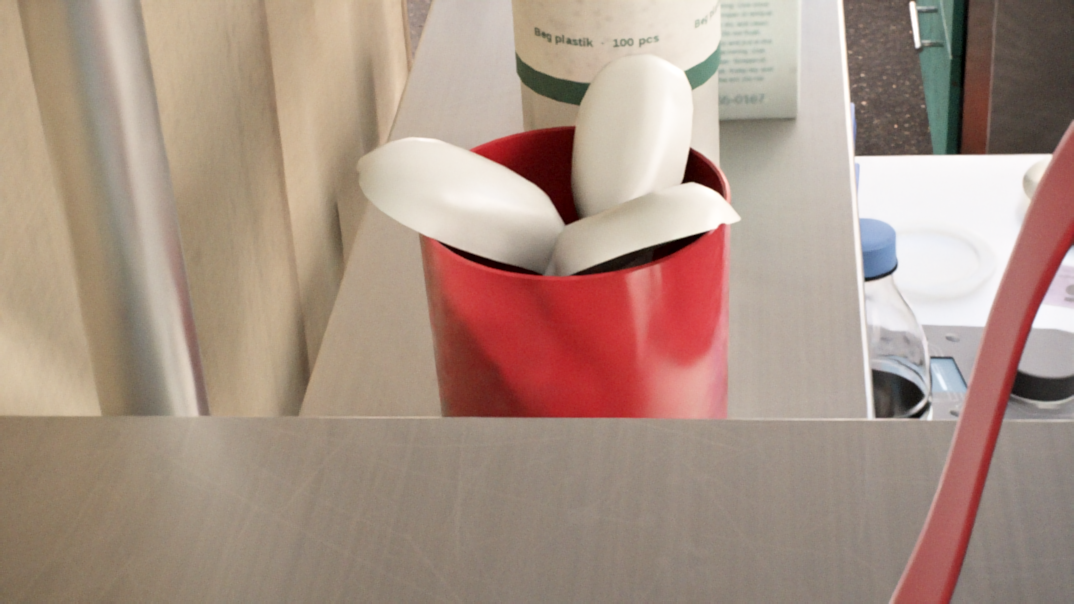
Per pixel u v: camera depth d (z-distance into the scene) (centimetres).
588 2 74.0
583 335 63.6
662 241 61.1
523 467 52.4
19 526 51.5
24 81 82.7
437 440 53.6
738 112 89.9
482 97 93.5
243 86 119.0
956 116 321.7
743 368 74.1
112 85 55.6
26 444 54.5
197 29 104.4
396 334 77.3
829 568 48.4
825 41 96.4
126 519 51.5
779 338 75.6
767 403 72.2
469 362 65.9
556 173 71.7
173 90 99.1
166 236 58.7
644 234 61.4
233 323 111.0
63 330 86.3
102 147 56.3
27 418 55.5
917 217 183.5
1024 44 275.8
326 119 150.5
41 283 83.9
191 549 50.3
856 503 50.3
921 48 326.8
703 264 64.6
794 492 50.9
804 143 88.1
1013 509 49.8
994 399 33.3
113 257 58.1
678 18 74.9
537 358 64.3
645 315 63.8
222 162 109.8
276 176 127.7
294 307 133.1
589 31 74.6
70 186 57.2
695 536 49.6
